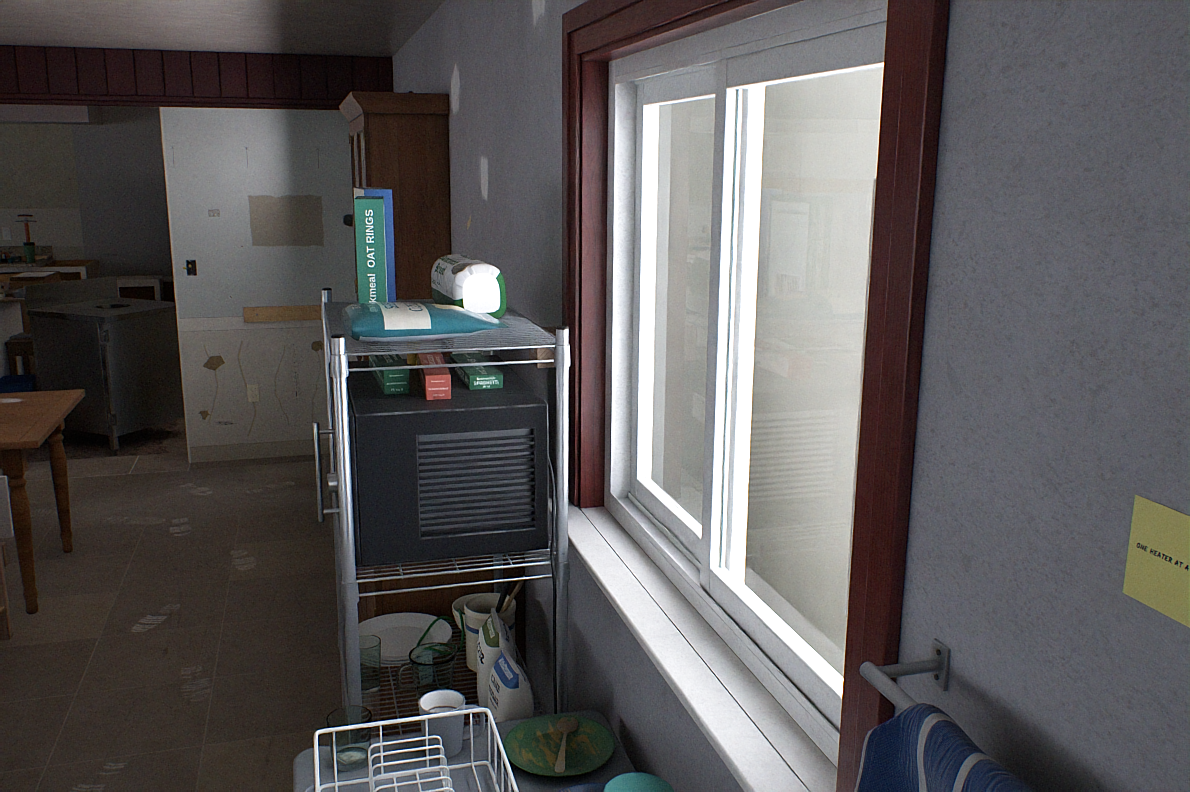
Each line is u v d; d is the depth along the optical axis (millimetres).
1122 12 737
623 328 2201
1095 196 771
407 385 2129
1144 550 742
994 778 793
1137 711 758
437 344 1998
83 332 6377
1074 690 821
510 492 2069
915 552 1028
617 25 1835
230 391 6337
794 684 1452
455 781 1848
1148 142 721
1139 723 757
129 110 9442
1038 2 819
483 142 3264
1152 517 734
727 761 1355
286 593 4454
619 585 1897
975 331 918
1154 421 729
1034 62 827
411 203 4000
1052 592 839
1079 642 812
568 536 2149
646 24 1686
